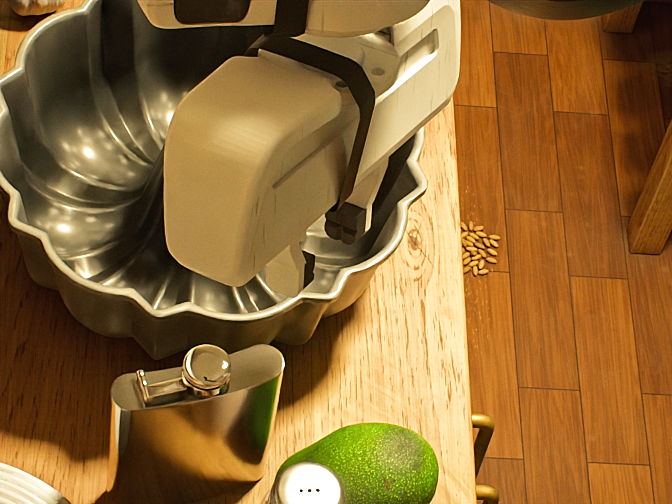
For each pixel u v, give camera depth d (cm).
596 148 232.7
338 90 82.1
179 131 78.8
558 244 223.7
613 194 228.9
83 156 122.2
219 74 81.1
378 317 118.7
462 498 112.1
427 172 125.7
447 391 116.2
